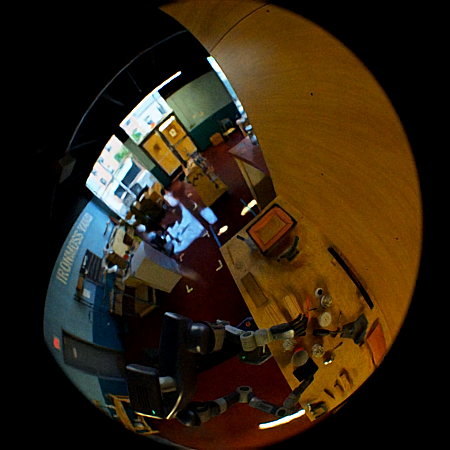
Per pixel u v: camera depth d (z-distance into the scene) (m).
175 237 3.045
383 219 0.150
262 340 0.373
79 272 2.101
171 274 2.107
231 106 4.375
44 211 0.731
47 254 1.028
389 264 0.129
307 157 0.412
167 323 0.384
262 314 0.589
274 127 0.467
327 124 0.220
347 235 0.390
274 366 0.835
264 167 0.882
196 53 2.380
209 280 1.939
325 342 0.311
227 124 4.834
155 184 4.042
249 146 1.164
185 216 3.258
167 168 5.084
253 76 0.301
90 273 2.529
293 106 0.288
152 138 4.111
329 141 0.257
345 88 0.077
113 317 2.451
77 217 2.817
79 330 1.085
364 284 0.306
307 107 0.241
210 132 4.815
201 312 1.708
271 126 0.479
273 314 0.530
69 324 0.873
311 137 0.321
